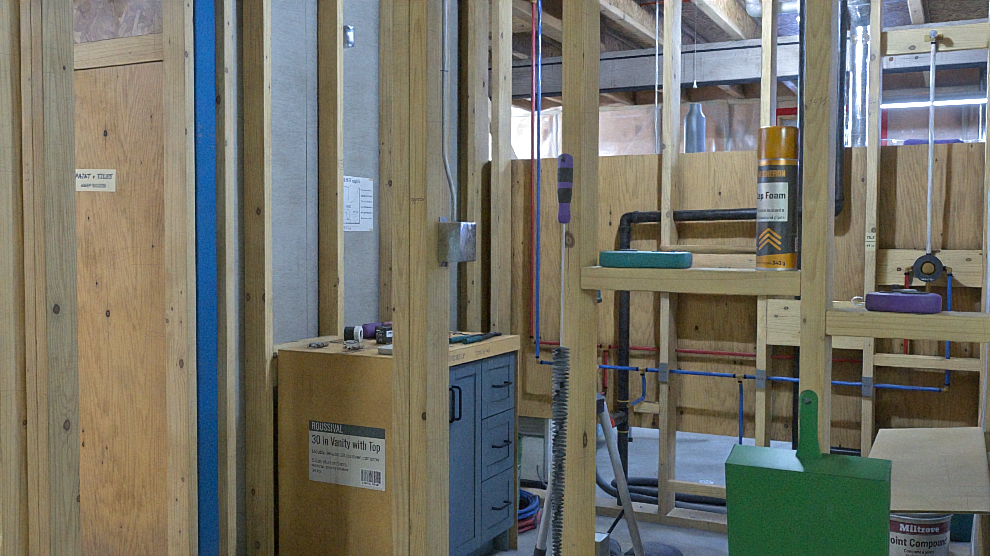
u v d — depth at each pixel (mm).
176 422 2823
